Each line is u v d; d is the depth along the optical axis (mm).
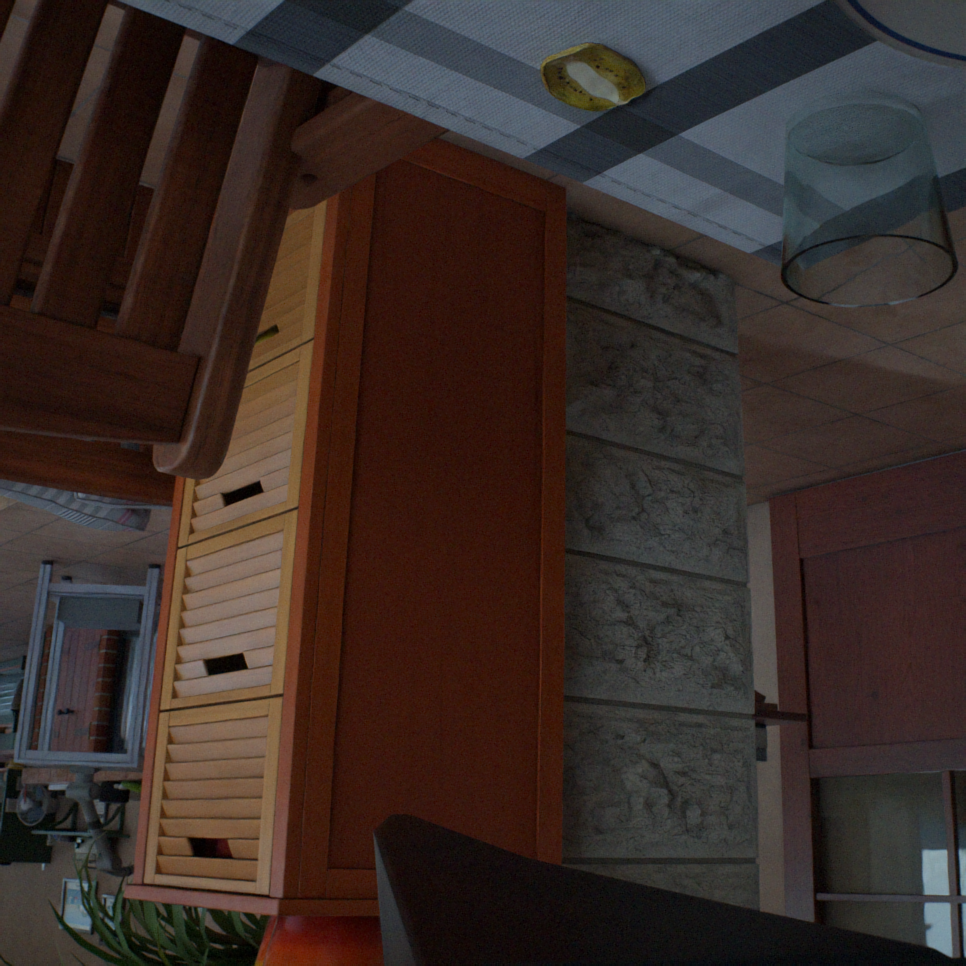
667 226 2173
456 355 1812
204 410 847
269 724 1530
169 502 1983
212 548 1764
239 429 1808
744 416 3108
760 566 3800
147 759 1749
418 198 1855
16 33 1650
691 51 561
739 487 2203
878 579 3424
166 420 843
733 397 2268
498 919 66
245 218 874
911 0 505
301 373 1700
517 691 1707
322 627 1549
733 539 2161
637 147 642
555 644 1763
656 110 608
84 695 5779
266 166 881
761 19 536
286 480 1671
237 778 1560
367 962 1504
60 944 6734
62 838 6694
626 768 1869
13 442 1860
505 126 625
